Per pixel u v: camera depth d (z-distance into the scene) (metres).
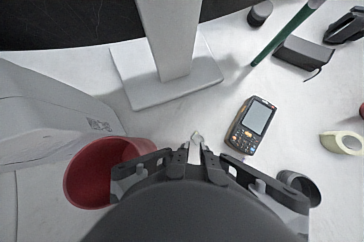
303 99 0.275
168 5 0.113
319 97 0.280
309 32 0.322
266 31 0.313
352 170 0.245
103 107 0.187
